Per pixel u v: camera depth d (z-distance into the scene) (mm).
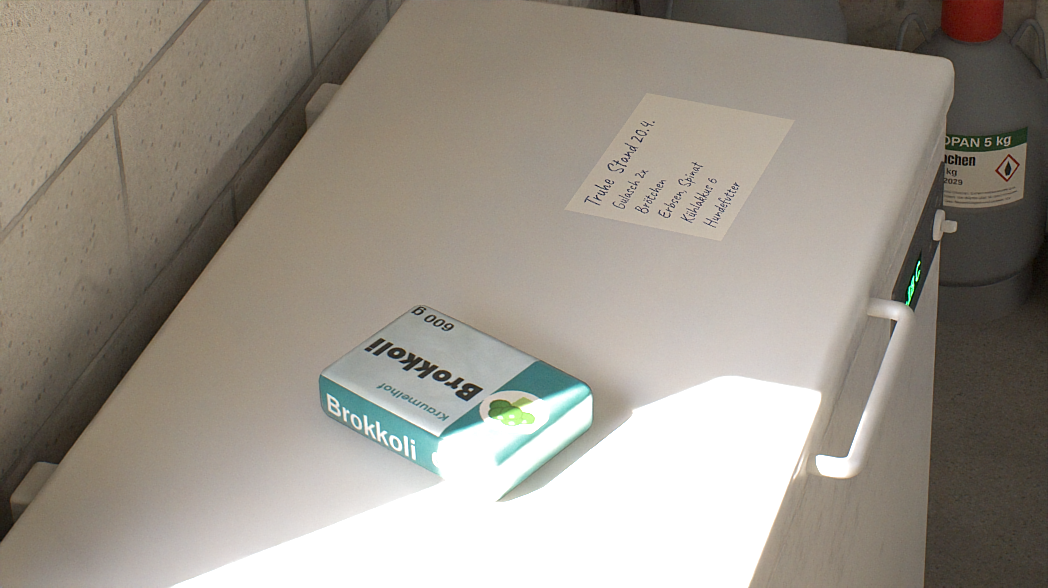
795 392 2248
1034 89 3642
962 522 3416
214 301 2368
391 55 2713
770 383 2259
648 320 2335
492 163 2545
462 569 2073
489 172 2532
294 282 2390
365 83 2669
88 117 2303
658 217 2465
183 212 2515
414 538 2104
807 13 3629
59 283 2294
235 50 2579
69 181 2285
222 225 2606
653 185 2509
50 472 2213
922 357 2775
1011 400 3619
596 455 2184
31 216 2229
